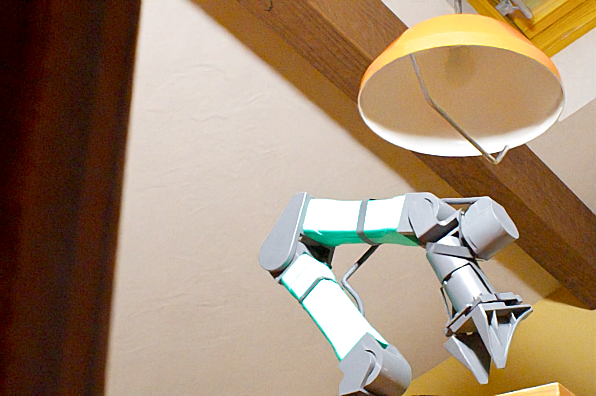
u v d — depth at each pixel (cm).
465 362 190.3
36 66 27.3
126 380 457.8
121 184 28.5
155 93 368.8
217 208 408.5
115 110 29.0
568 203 443.3
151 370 457.4
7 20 28.3
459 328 191.3
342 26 344.7
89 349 26.5
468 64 270.6
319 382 489.1
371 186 420.0
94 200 27.7
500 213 195.9
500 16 414.3
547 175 434.0
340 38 346.2
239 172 399.9
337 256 440.1
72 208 27.1
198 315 442.8
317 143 399.9
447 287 195.8
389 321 473.6
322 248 220.0
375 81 274.9
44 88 27.2
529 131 280.6
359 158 409.5
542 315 486.7
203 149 389.1
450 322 192.3
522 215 420.5
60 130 27.3
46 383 25.3
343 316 204.5
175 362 457.7
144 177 390.8
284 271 214.3
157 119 375.9
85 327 26.5
